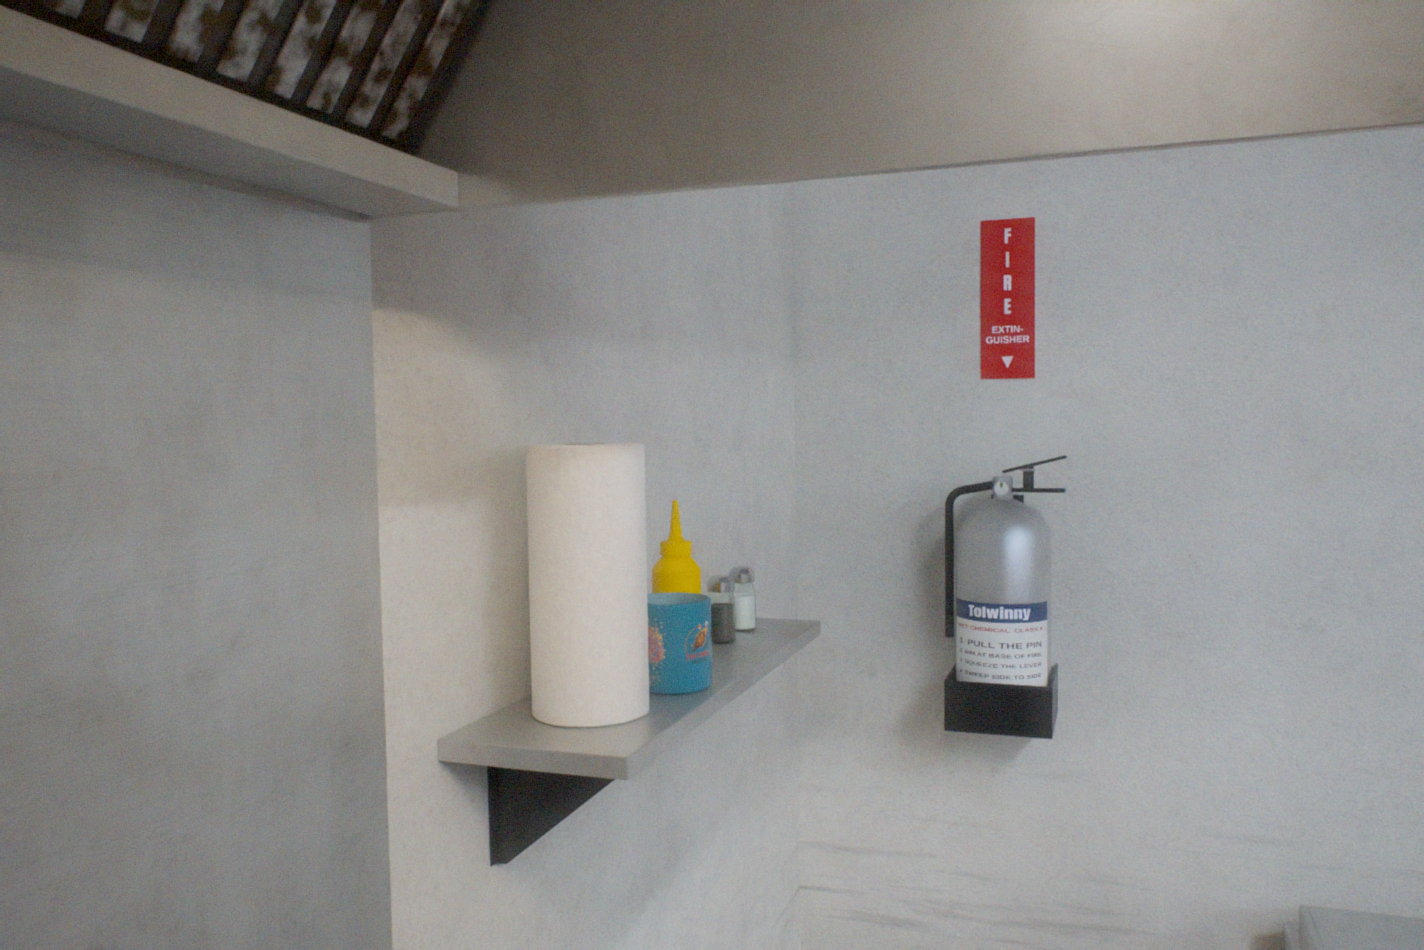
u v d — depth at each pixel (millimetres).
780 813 2175
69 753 691
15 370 656
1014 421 2114
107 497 716
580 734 1077
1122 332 2041
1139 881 2087
